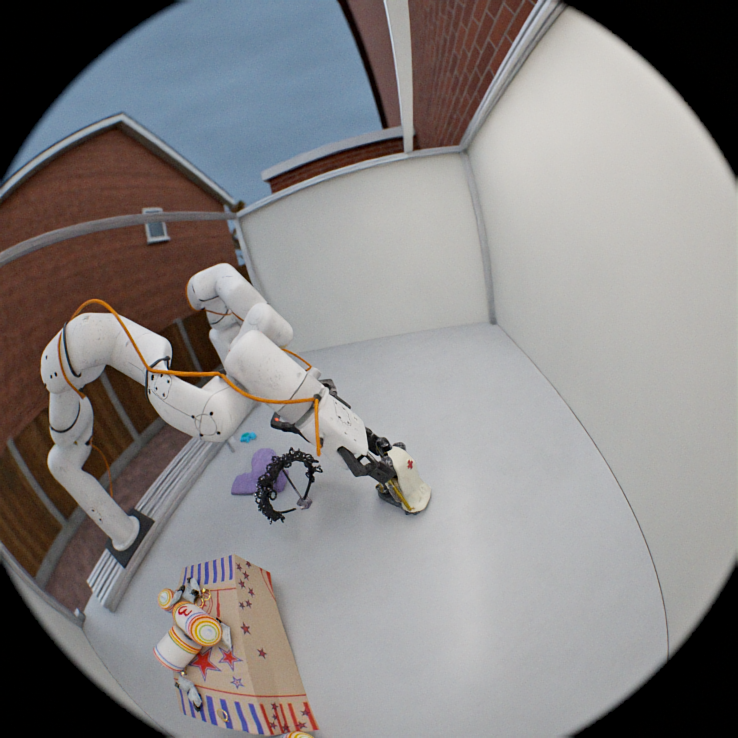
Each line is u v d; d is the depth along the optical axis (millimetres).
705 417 105
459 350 1012
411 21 441
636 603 99
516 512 366
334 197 1060
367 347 1293
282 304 1367
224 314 753
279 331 546
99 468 1640
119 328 263
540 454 458
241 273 4600
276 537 436
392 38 180
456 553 338
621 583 150
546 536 301
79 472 280
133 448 2219
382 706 122
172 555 381
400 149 2272
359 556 376
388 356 1128
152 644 148
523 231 624
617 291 290
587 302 399
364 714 110
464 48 363
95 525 1139
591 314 393
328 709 118
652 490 199
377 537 406
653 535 162
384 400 820
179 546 409
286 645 218
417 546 371
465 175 914
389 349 1199
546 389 639
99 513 299
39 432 898
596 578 188
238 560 289
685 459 135
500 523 360
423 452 576
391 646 217
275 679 147
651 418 229
